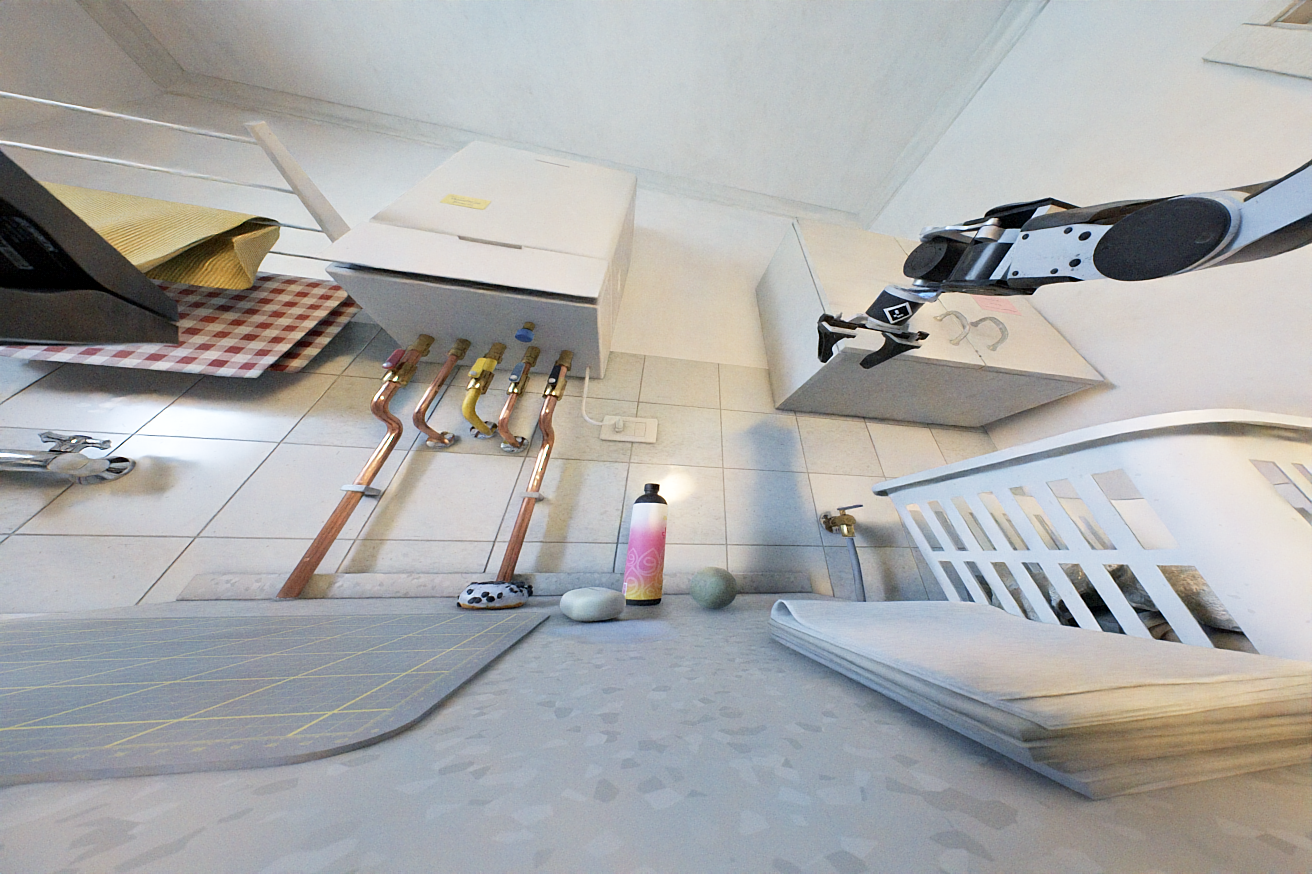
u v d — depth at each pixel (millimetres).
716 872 69
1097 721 105
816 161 1458
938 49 1133
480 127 1351
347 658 198
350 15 1072
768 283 1051
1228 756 104
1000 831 80
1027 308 857
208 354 557
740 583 578
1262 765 105
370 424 634
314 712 131
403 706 137
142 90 1154
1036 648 179
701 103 1274
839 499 737
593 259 611
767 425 823
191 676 167
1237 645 261
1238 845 76
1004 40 1086
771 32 1100
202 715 128
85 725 120
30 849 73
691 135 1371
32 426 528
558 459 666
